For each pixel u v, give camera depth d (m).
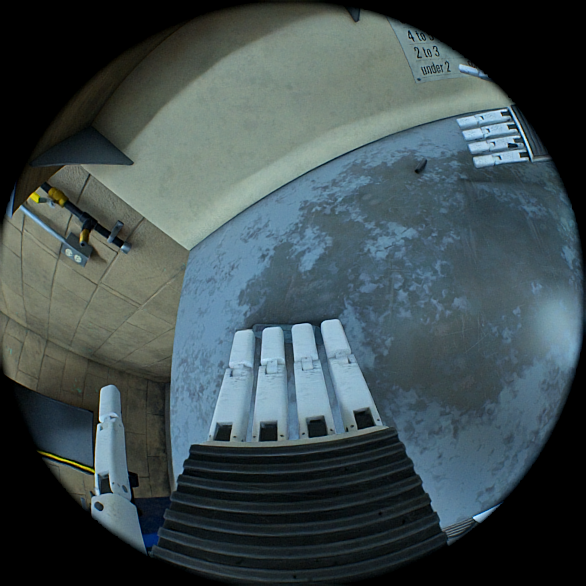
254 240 0.388
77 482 0.502
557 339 0.083
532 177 0.136
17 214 0.224
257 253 0.364
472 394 0.126
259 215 0.424
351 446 0.054
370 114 0.303
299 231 0.334
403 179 0.271
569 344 0.069
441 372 0.152
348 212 0.298
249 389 0.107
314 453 0.055
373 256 0.244
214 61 0.187
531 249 0.128
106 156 0.235
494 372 0.121
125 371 1.386
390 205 0.263
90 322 0.759
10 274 0.347
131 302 0.699
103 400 0.087
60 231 0.362
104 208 0.378
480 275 0.162
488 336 0.137
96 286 0.585
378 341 0.198
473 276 0.167
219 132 0.310
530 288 0.120
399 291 0.209
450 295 0.175
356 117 0.310
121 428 0.078
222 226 0.496
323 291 0.260
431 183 0.241
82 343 0.923
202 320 0.363
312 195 0.364
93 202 0.351
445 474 0.103
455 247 0.190
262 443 0.064
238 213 0.475
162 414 1.544
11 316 0.531
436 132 0.278
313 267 0.285
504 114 0.092
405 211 0.246
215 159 0.355
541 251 0.117
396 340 0.189
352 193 0.313
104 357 1.121
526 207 0.140
